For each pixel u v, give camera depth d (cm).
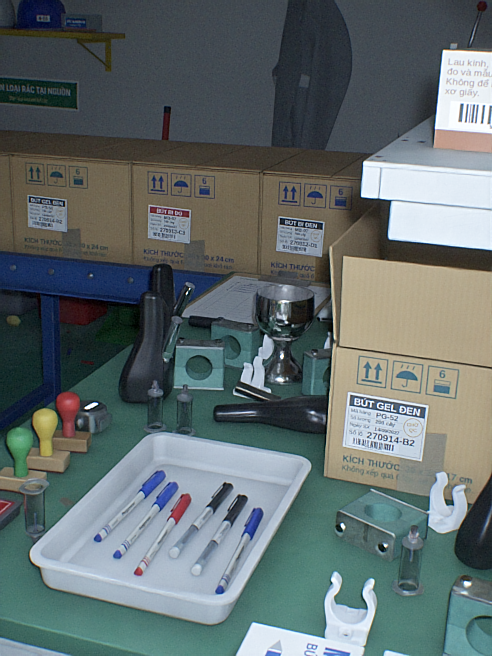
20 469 102.1
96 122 409.5
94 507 95.9
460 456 103.2
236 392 131.6
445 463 104.0
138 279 210.7
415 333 100.3
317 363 129.1
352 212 193.2
